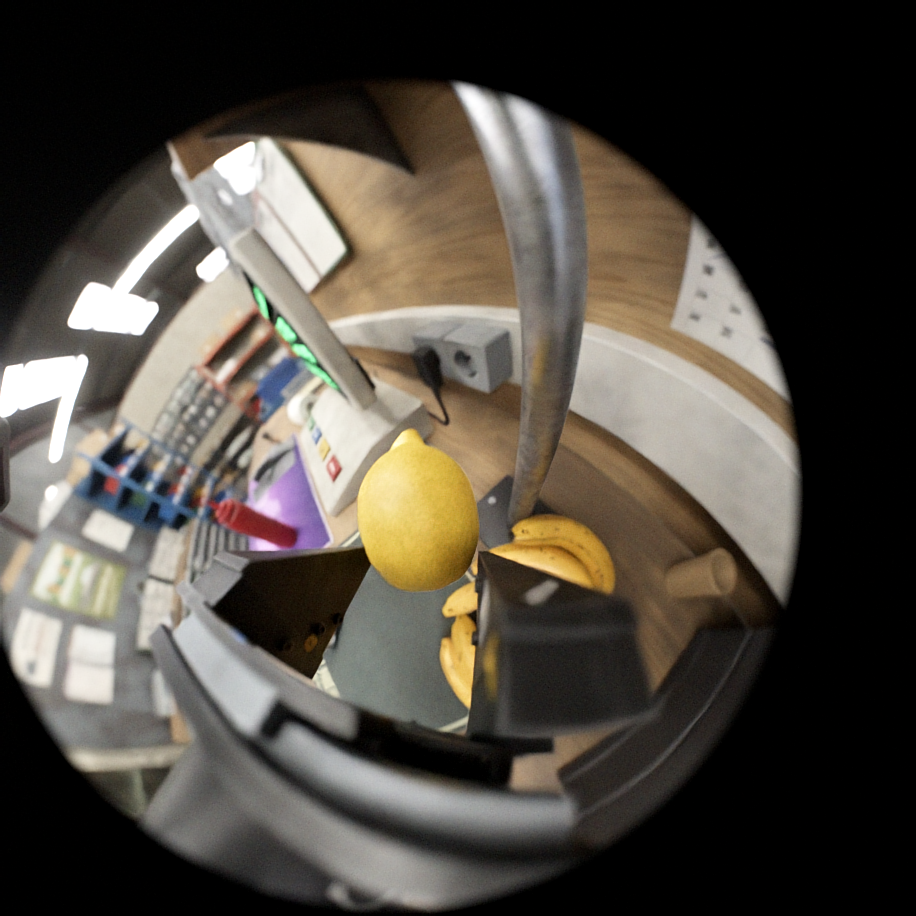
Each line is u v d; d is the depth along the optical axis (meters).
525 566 0.057
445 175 0.061
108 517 0.835
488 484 0.284
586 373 0.123
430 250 0.163
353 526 0.367
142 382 1.636
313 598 0.082
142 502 1.087
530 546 0.187
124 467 0.922
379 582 0.291
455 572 0.096
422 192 0.090
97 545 0.661
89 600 0.446
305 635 0.074
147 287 1.853
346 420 0.411
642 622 0.107
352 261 0.276
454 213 0.099
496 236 0.099
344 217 0.173
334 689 0.233
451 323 0.220
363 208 0.143
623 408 0.108
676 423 0.066
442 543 0.088
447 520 0.090
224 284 1.551
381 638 0.248
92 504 0.717
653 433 0.090
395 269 0.234
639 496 0.155
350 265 0.292
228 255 0.721
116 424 1.625
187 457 2.754
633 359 0.075
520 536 0.171
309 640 0.075
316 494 0.463
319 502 0.444
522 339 0.060
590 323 0.101
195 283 3.308
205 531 1.421
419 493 0.091
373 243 0.204
